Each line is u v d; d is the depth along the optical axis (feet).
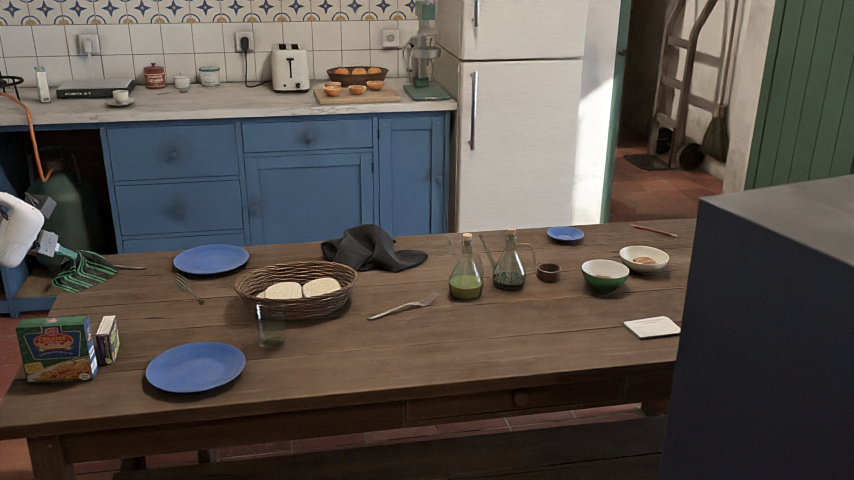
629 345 5.828
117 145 10.803
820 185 3.715
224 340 5.846
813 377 3.089
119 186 11.015
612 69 13.793
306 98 11.543
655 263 7.006
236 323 6.094
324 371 5.458
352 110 11.158
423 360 5.605
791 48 13.671
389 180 11.737
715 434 3.662
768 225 3.219
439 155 11.740
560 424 9.143
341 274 6.564
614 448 6.339
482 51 11.088
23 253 5.753
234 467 6.080
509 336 5.944
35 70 10.941
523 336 5.941
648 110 21.104
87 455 5.260
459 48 11.226
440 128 11.588
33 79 12.056
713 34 17.793
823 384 3.050
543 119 11.639
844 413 2.978
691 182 17.675
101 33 11.998
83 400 5.106
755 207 3.421
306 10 12.441
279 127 11.133
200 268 6.992
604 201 14.732
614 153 14.405
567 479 5.982
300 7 12.407
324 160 11.434
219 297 6.518
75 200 11.512
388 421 5.616
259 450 8.650
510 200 12.024
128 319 6.138
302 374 5.419
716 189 17.228
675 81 18.320
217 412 5.087
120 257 7.254
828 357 3.010
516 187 11.963
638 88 21.602
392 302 6.449
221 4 12.167
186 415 5.053
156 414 5.009
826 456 3.086
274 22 12.413
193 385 5.242
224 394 5.184
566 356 5.673
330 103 11.169
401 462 6.153
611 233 7.915
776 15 14.188
